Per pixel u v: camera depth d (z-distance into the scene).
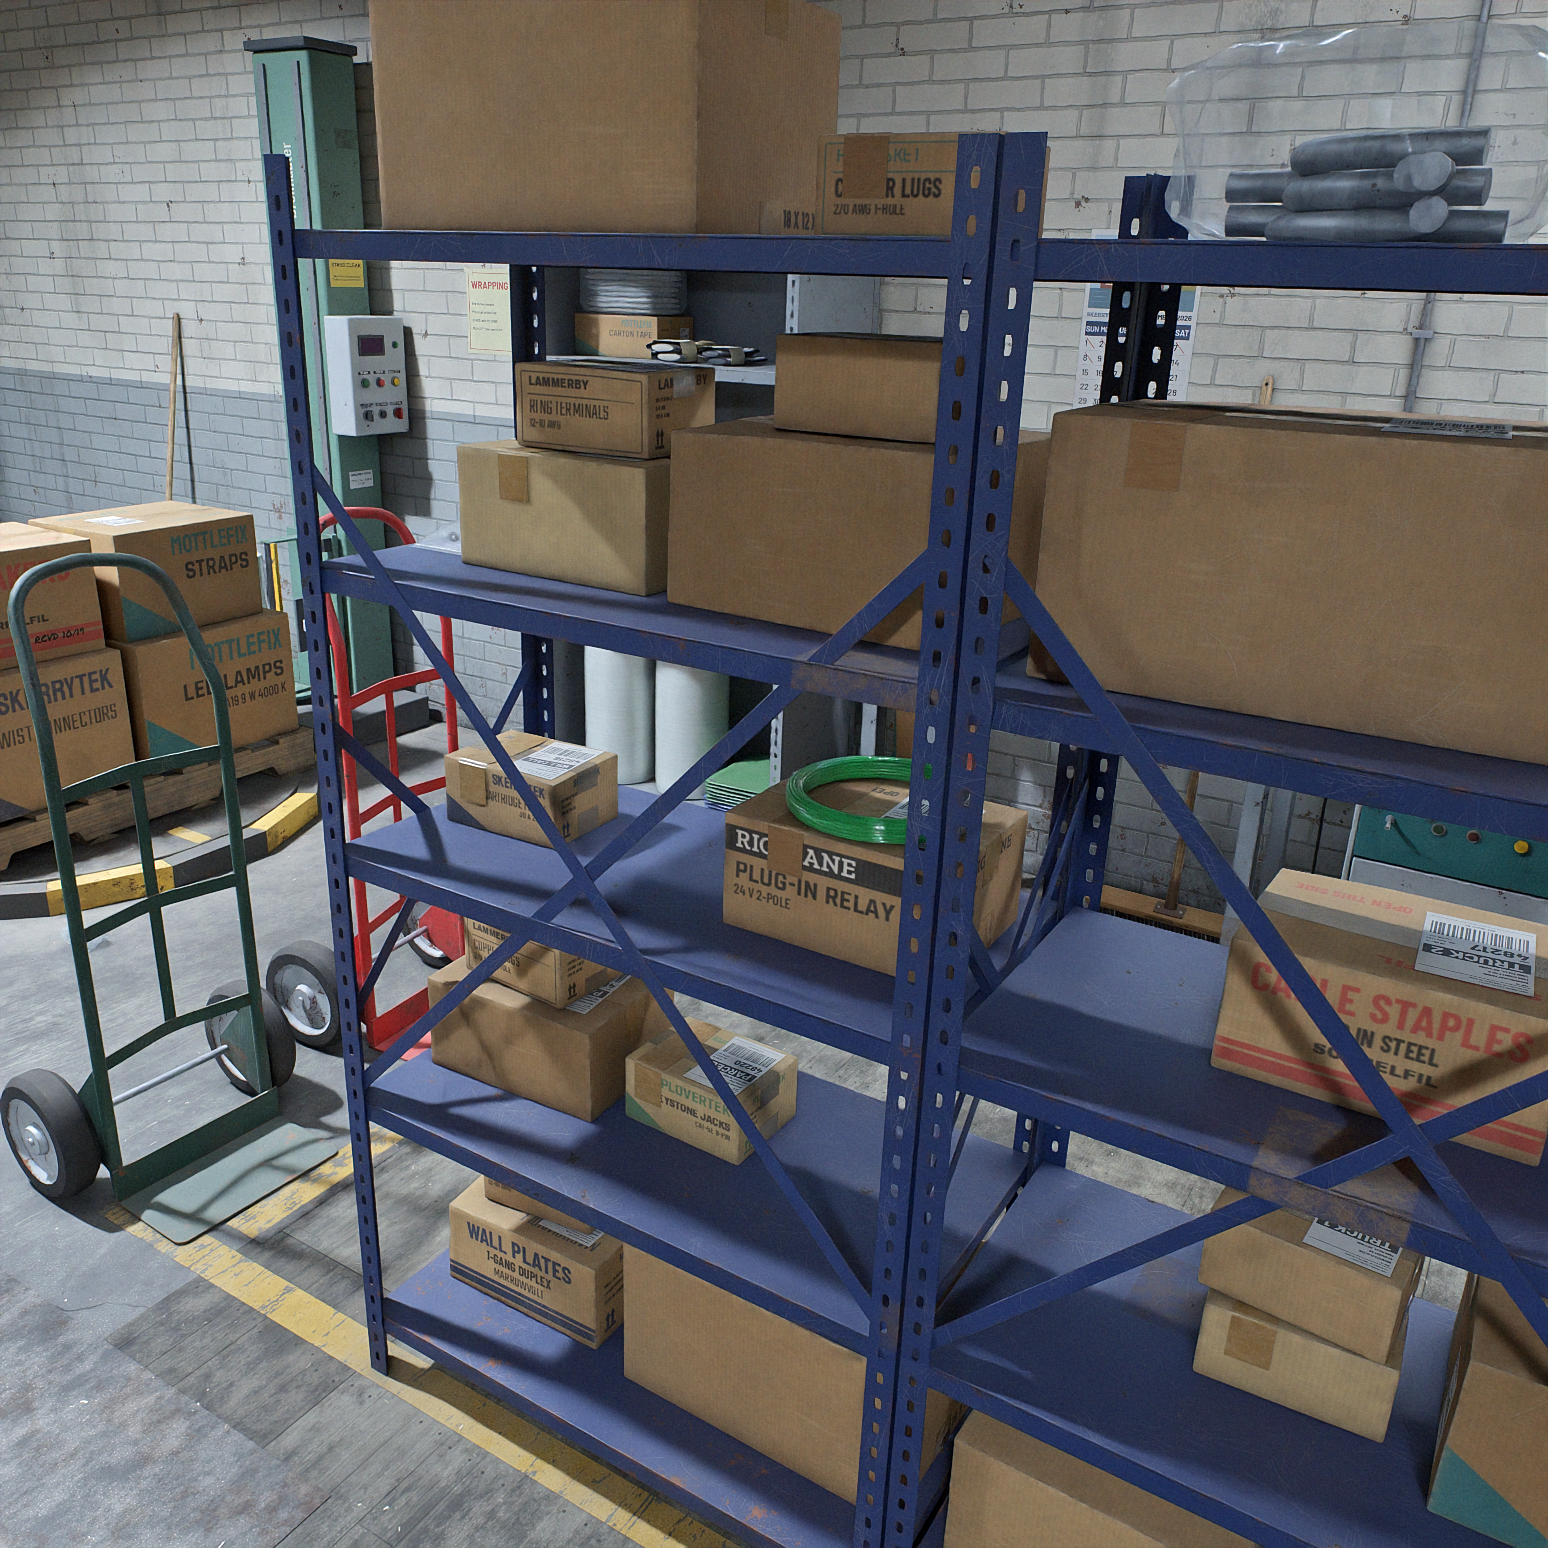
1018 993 1.538
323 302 4.638
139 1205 2.526
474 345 4.676
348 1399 2.117
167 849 3.882
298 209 4.579
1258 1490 1.385
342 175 4.579
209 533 4.108
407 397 4.918
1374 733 1.171
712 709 4.225
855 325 3.749
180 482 5.761
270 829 4.069
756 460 1.450
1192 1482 1.392
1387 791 1.091
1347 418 1.295
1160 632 1.240
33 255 5.866
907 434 1.414
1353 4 3.034
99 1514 1.908
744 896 1.649
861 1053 1.459
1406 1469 1.416
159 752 4.048
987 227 1.132
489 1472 1.996
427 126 1.541
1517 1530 1.322
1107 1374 1.528
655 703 4.305
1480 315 3.071
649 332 3.930
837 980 1.554
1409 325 3.152
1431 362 3.149
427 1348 2.082
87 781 2.327
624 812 2.021
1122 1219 1.784
